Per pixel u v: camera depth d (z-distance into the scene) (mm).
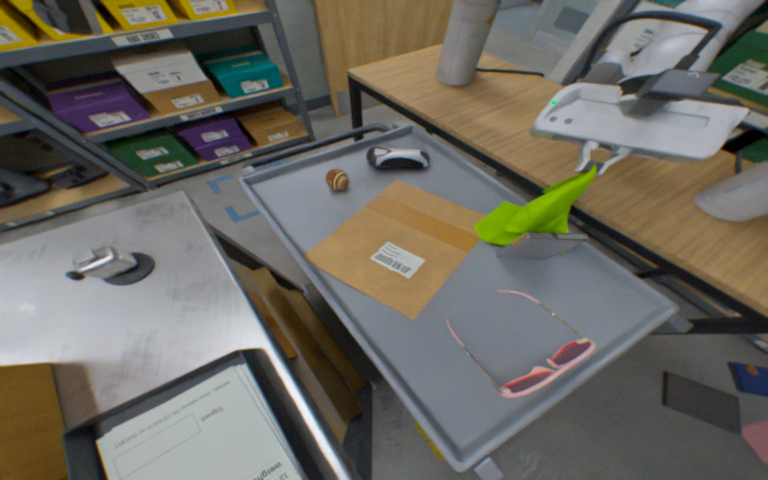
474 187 514
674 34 281
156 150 1384
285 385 303
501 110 592
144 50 1103
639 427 976
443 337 362
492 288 402
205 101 1293
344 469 265
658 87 247
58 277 370
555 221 432
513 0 3130
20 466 231
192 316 344
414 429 962
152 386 301
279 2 1356
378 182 517
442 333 365
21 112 998
